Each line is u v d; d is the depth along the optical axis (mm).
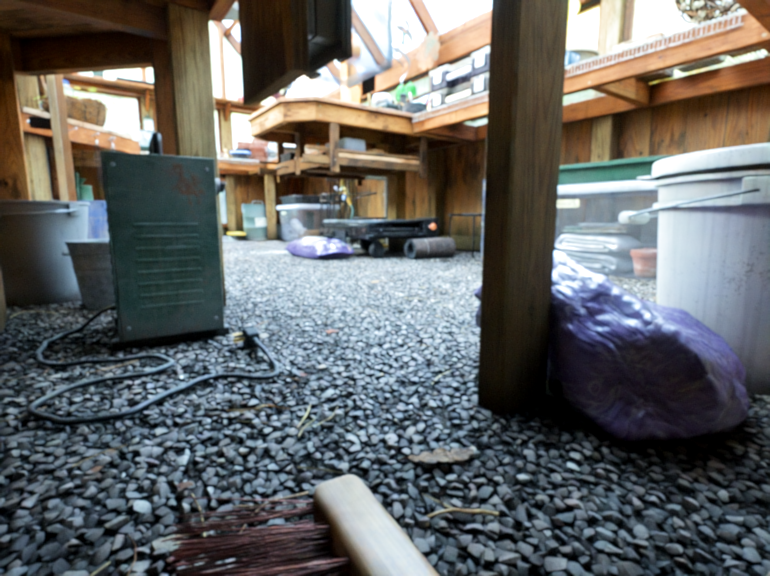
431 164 2939
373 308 1054
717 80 1575
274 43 409
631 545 290
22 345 738
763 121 1573
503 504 332
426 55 2776
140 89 3782
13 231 1017
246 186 4601
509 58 414
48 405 505
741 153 489
